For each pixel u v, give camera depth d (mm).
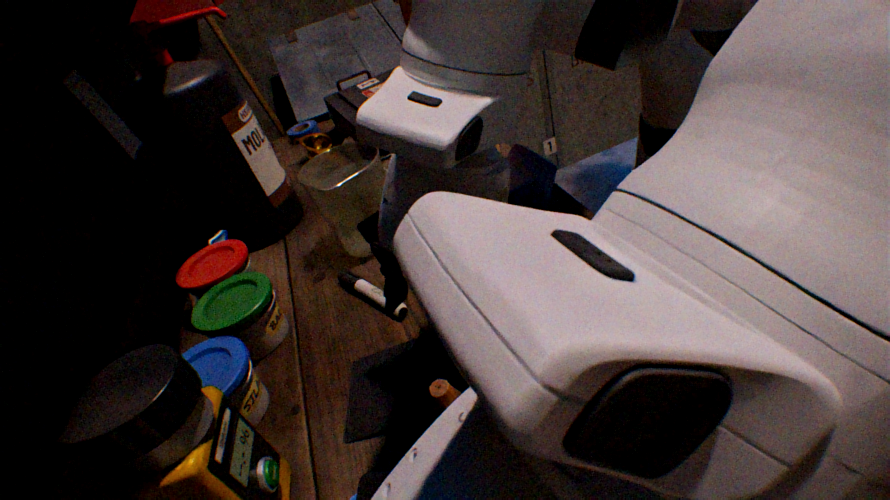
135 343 572
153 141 664
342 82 1639
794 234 93
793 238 93
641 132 797
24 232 528
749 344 86
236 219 743
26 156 592
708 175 107
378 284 638
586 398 70
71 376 495
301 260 730
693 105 133
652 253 107
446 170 325
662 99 725
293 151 1086
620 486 126
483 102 286
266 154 751
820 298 91
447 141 261
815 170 95
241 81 2021
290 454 467
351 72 1669
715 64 125
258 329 560
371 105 279
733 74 115
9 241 507
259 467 387
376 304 607
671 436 83
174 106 634
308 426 496
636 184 123
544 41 357
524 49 298
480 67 284
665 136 755
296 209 814
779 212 95
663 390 76
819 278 90
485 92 293
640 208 116
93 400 306
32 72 698
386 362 518
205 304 571
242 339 555
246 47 1963
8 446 424
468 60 282
